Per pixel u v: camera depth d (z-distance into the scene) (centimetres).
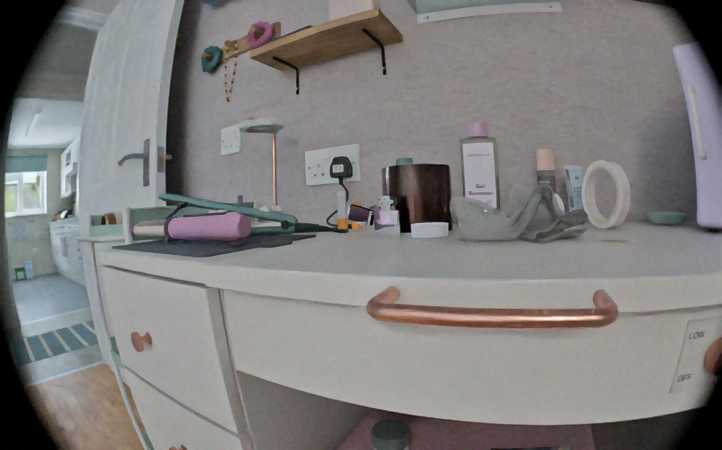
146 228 46.0
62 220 339.6
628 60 48.6
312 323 27.2
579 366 18.6
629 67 48.8
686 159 45.4
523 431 42.1
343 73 76.7
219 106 95.5
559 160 58.9
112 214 63.9
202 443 35.6
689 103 26.2
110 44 109.9
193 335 32.0
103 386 116.5
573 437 37.0
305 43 67.6
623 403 16.9
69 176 392.2
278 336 28.9
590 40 51.8
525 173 62.2
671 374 15.1
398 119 72.3
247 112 90.4
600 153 54.9
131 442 82.8
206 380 32.1
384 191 51.8
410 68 69.8
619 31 48.1
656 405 15.5
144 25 92.0
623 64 49.4
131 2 100.9
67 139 383.0
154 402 40.4
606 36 49.9
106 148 106.3
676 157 46.6
